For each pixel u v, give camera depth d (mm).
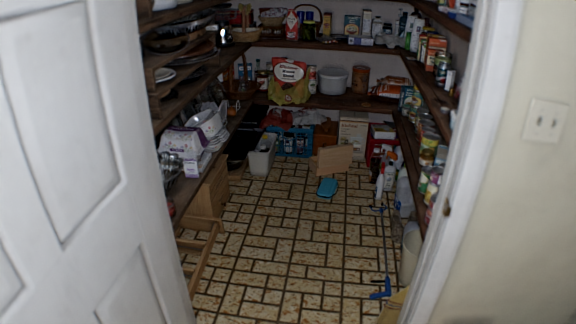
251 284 1889
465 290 1120
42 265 618
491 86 768
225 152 2595
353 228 2295
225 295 1817
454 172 938
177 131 1835
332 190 2585
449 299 1151
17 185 549
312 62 3025
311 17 2705
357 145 2978
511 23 685
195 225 2200
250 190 2650
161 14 1256
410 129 2360
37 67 569
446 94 1641
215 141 2031
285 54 3023
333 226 2312
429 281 1104
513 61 739
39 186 619
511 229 971
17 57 516
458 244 1006
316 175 2821
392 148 2856
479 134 832
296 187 2692
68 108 674
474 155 862
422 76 1882
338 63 2996
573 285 1054
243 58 2780
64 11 616
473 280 1092
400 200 2341
